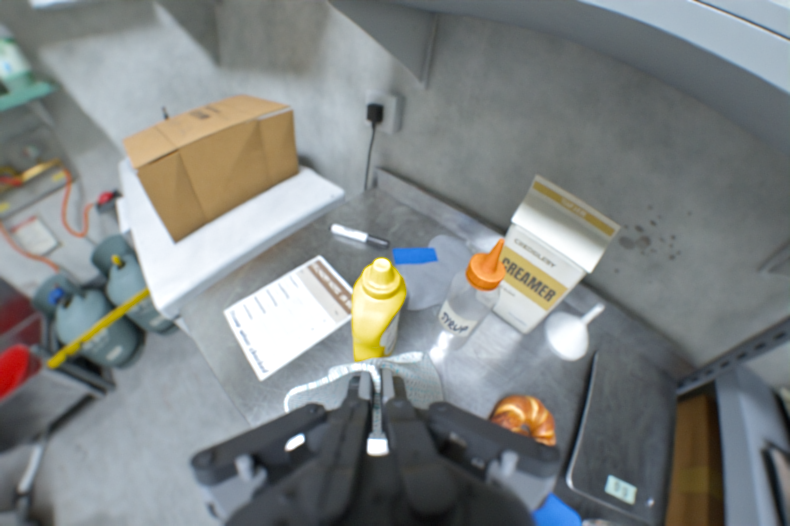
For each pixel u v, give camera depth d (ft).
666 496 0.676
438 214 1.929
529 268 1.147
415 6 0.966
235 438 0.231
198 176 1.464
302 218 1.934
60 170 1.771
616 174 1.049
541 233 1.034
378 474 0.209
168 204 1.365
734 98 0.306
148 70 2.168
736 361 0.780
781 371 0.634
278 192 2.072
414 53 1.233
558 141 1.176
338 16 1.493
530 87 1.108
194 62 2.614
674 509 0.673
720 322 0.882
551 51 0.931
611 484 0.734
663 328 1.189
